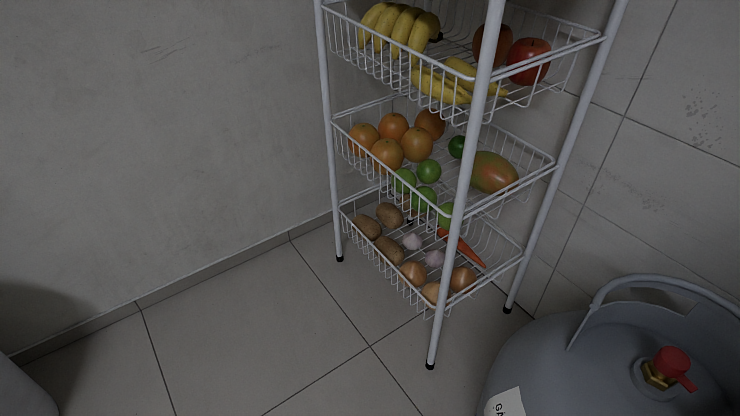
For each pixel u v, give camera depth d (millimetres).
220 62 891
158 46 806
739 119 570
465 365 1004
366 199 1420
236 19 862
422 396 950
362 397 950
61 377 993
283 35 939
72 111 784
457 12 907
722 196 623
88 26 727
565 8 708
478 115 538
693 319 547
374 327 1084
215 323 1098
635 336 583
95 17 725
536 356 592
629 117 691
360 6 1010
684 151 642
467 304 1134
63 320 1018
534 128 858
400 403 939
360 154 866
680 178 662
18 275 895
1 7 651
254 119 1014
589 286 900
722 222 637
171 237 1064
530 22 772
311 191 1260
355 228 1037
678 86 615
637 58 646
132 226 985
